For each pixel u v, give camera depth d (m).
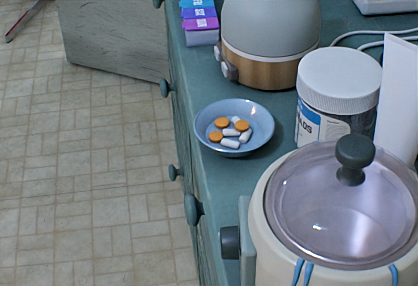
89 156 1.774
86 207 1.620
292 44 0.641
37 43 2.241
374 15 0.819
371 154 0.403
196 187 0.978
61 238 1.535
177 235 1.551
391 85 0.504
